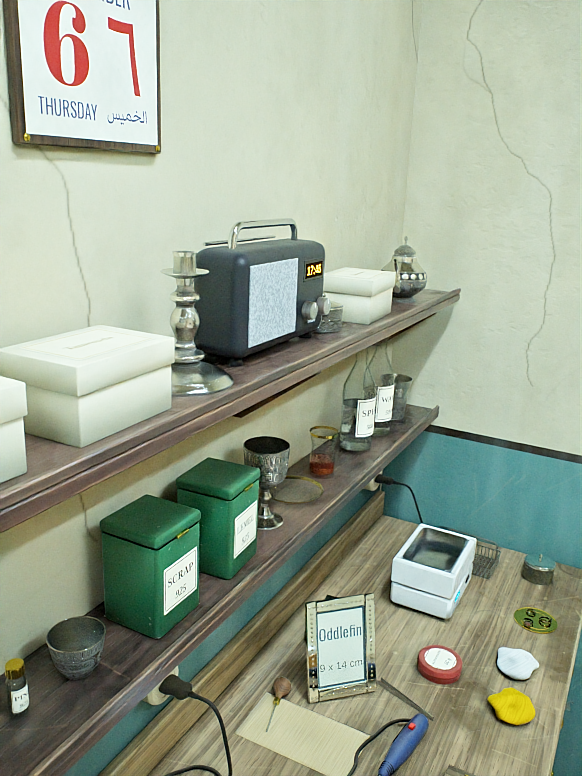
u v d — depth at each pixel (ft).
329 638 4.008
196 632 2.789
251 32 3.259
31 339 2.409
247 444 3.682
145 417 2.359
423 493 6.099
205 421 2.454
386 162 5.051
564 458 5.444
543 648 4.547
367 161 4.739
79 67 2.340
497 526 5.845
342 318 4.111
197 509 2.870
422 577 4.746
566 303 5.164
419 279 4.762
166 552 2.689
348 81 4.264
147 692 2.546
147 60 2.623
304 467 4.454
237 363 3.058
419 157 5.419
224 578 3.182
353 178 4.582
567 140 4.902
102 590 2.998
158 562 2.659
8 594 2.520
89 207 2.542
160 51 2.732
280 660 4.323
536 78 4.901
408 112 5.271
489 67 5.028
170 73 2.807
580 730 5.932
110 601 2.829
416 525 6.092
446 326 5.641
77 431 2.086
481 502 5.862
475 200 5.297
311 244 3.446
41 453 2.049
